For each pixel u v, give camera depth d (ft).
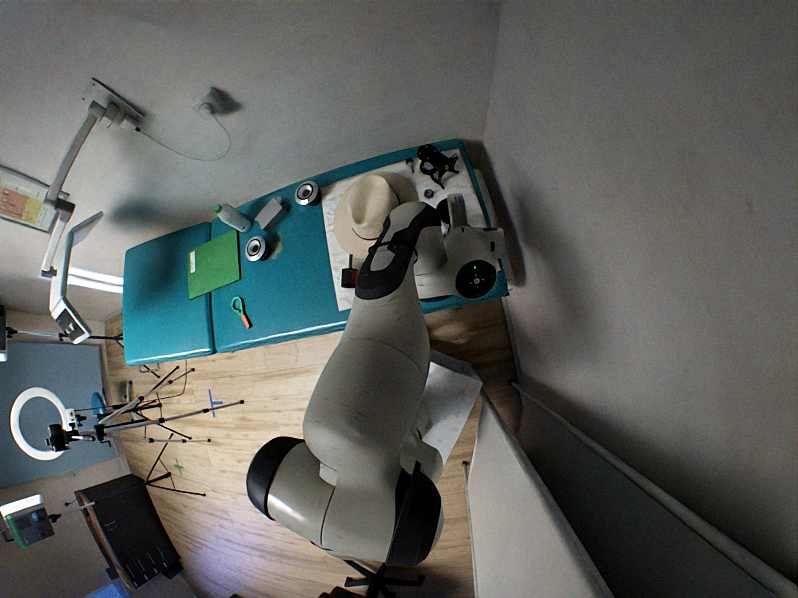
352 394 0.688
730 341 0.579
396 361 0.809
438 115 2.850
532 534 1.102
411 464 1.569
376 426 0.655
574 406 2.314
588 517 1.349
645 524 0.794
